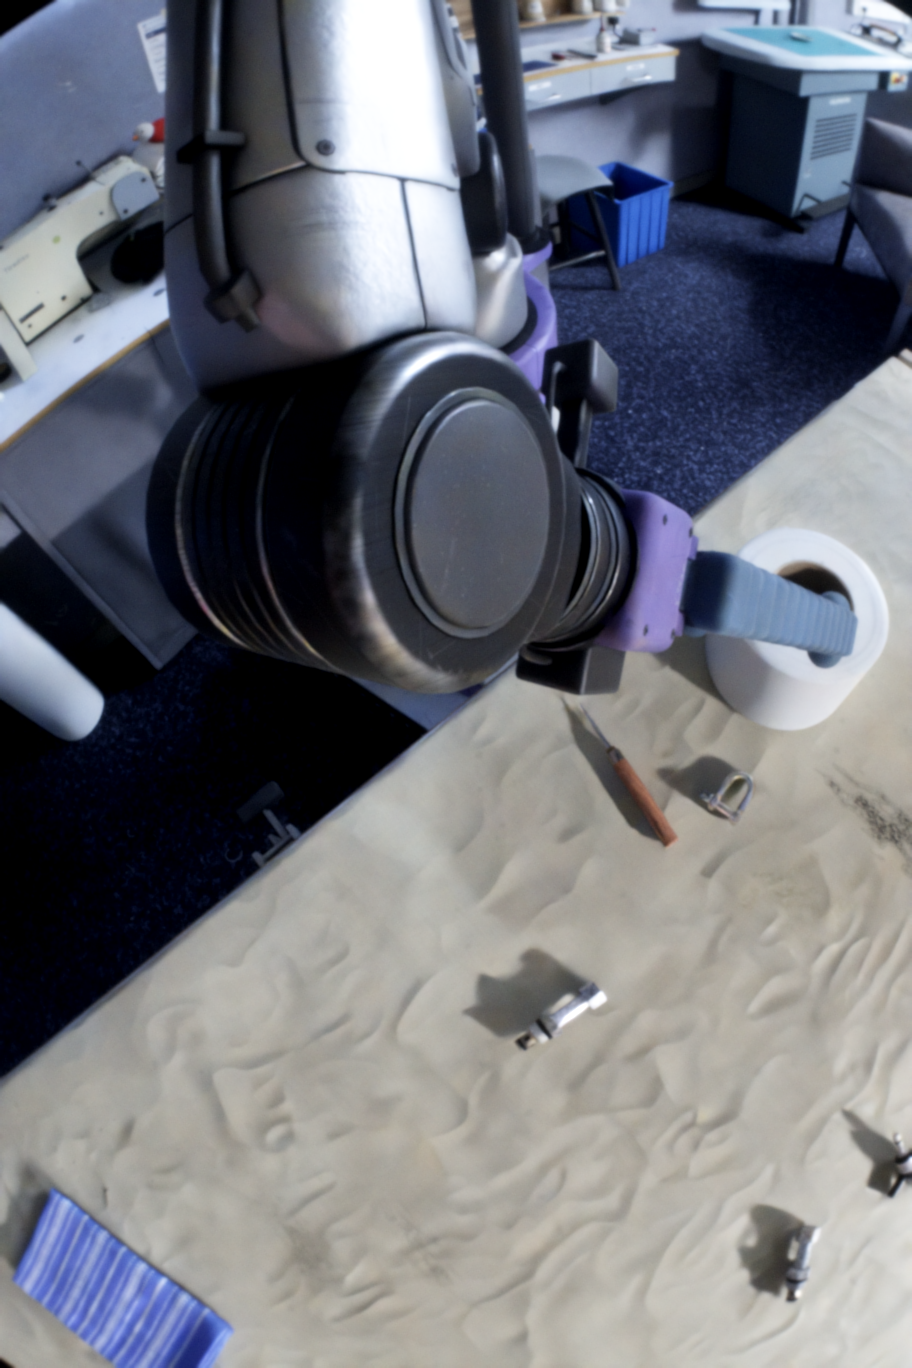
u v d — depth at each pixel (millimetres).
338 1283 464
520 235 816
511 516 161
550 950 577
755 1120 494
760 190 2254
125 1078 555
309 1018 571
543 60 1402
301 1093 544
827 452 754
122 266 1105
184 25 100
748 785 605
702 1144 492
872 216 1698
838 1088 492
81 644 1673
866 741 615
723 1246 447
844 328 1992
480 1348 427
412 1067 548
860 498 724
